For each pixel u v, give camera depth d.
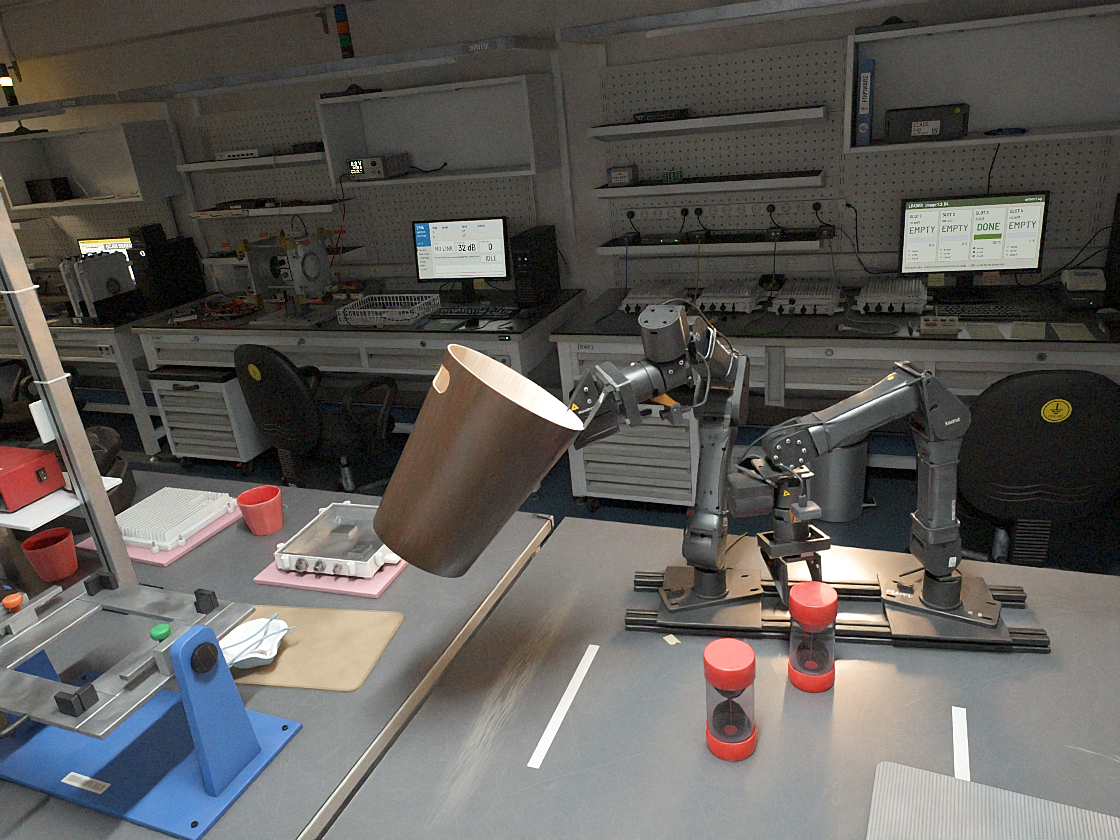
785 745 1.208
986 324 2.988
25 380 4.252
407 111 4.210
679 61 3.607
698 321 1.236
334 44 4.260
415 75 4.160
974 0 3.173
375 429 3.631
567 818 1.125
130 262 4.729
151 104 4.858
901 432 3.946
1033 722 1.203
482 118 4.073
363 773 1.276
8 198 5.093
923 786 1.111
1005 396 2.265
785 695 1.306
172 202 5.097
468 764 1.235
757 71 3.505
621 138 3.767
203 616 1.243
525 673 1.419
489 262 4.107
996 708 1.235
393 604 1.660
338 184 4.148
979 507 2.463
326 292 4.787
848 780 1.138
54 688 1.164
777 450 1.261
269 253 4.181
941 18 3.235
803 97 3.478
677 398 3.276
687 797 1.138
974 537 3.203
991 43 3.173
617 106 3.785
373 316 3.903
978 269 3.274
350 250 4.508
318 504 2.131
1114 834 1.015
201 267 5.126
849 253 3.622
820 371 3.120
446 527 1.104
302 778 1.242
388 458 4.524
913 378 1.233
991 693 1.265
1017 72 3.178
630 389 1.143
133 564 1.926
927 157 3.393
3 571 1.908
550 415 1.244
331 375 5.049
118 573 1.729
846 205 3.560
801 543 1.291
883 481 3.707
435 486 1.089
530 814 1.137
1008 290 3.359
